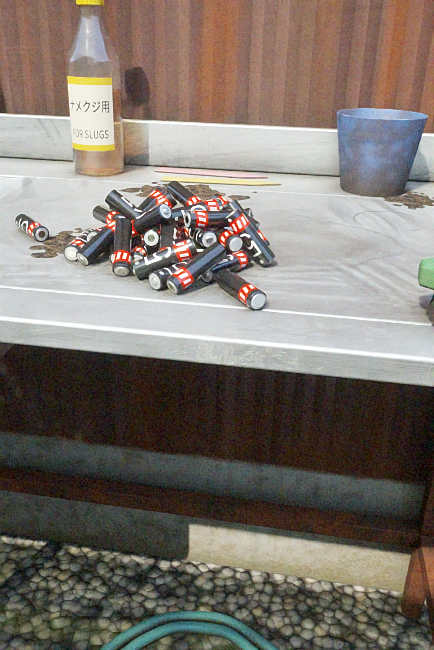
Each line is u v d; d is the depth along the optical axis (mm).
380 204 697
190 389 1038
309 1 767
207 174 812
